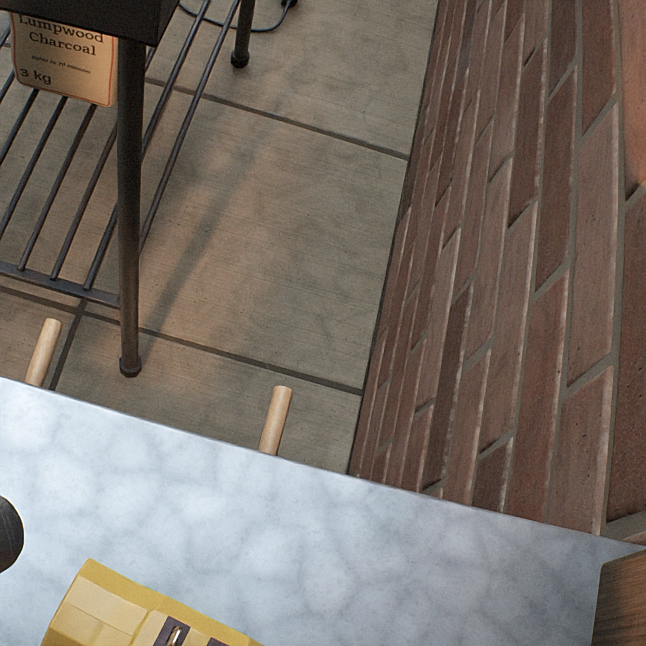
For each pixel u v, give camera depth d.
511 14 1.014
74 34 1.012
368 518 0.310
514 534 0.320
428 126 1.396
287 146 1.437
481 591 0.307
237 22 1.533
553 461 0.546
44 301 1.225
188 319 1.264
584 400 0.518
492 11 1.138
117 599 0.227
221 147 1.406
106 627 0.223
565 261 0.629
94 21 0.614
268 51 1.518
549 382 0.588
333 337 1.306
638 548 0.329
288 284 1.326
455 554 0.311
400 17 1.635
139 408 1.190
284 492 0.307
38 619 0.268
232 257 1.324
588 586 0.317
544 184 0.721
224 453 0.308
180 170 1.369
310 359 1.282
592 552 0.324
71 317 1.224
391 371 1.142
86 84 1.099
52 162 1.323
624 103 0.579
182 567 0.287
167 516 0.294
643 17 0.577
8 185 1.288
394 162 1.474
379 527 0.310
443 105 1.310
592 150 0.623
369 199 1.429
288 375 1.265
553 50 0.798
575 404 0.530
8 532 0.156
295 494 0.308
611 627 0.297
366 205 1.422
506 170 0.852
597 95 0.645
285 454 1.211
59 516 0.285
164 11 0.609
